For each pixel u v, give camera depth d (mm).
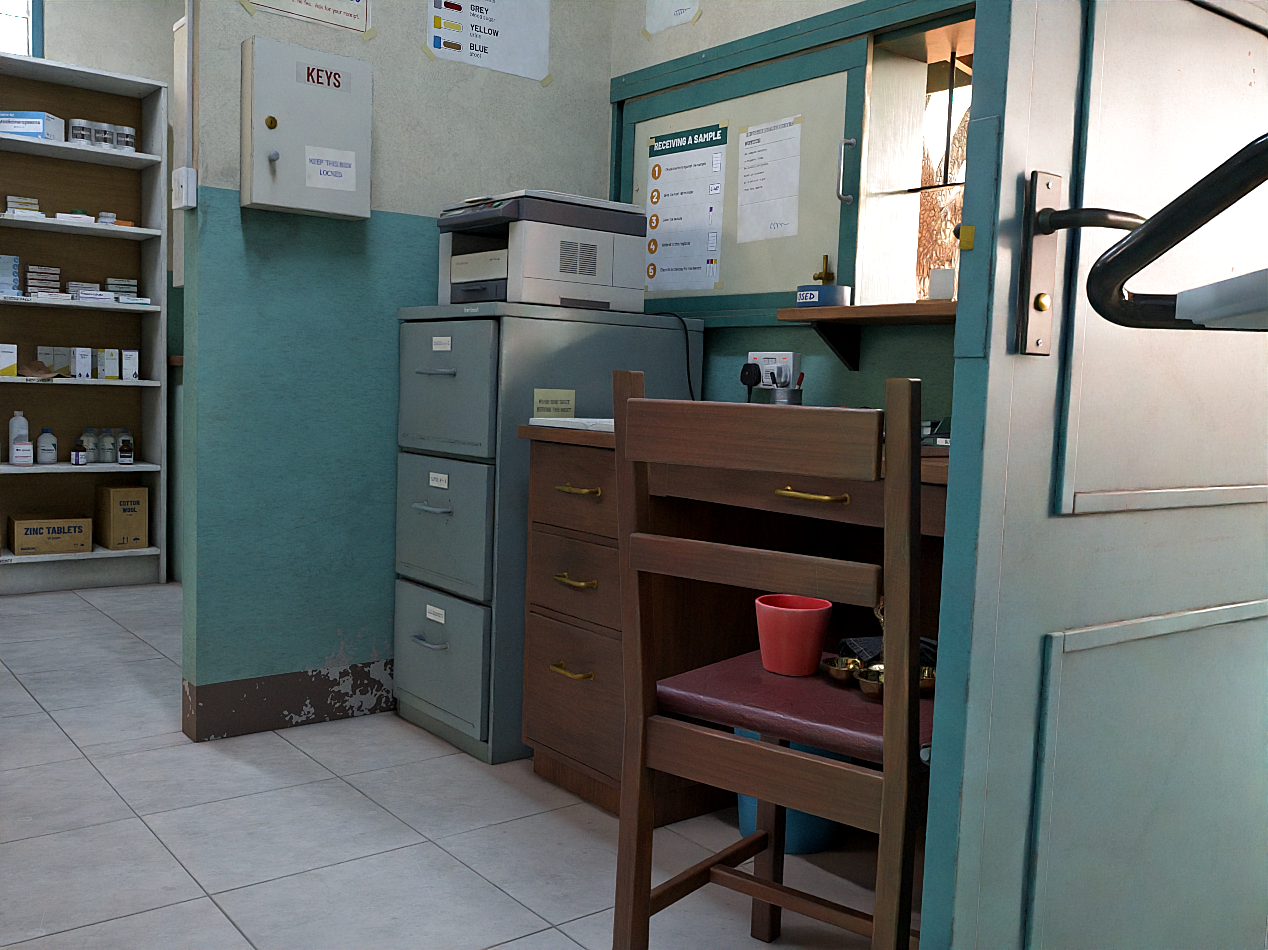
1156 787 1294
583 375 2577
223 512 2586
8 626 3661
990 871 1121
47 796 2235
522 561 2518
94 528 4552
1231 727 1385
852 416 1181
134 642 3512
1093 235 1126
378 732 2718
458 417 2550
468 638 2539
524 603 2531
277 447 2652
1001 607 1093
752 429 1255
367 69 2622
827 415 1198
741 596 2274
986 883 1119
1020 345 1061
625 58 3100
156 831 2087
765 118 2646
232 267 2550
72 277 4420
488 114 2923
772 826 1735
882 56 2451
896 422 1165
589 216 2597
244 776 2388
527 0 2963
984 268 1043
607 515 2194
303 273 2654
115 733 2635
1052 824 1177
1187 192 835
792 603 1629
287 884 1892
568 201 2563
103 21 4415
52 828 2082
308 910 1803
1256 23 1258
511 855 2042
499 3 2912
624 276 2675
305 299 2662
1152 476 1229
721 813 2282
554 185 3068
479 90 2900
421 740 2671
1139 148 1160
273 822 2150
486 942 1723
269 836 2085
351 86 2601
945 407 2312
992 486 1065
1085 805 1211
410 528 2743
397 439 2843
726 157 2752
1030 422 1093
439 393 2616
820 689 1487
